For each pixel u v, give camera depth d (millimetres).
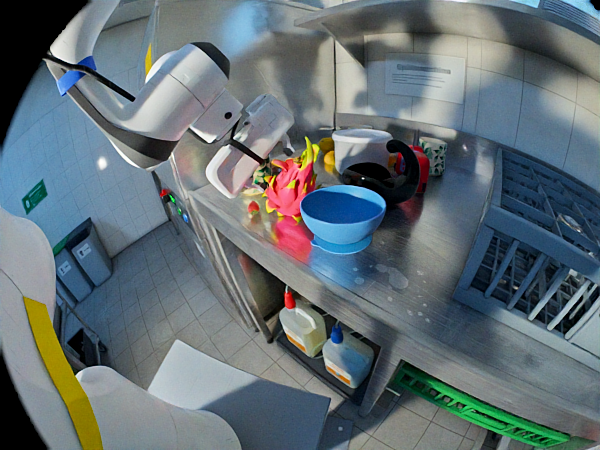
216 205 470
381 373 384
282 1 400
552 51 196
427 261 308
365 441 700
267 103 330
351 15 385
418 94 637
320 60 679
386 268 300
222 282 805
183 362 317
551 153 431
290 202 365
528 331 190
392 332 226
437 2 230
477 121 565
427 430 707
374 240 349
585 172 357
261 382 309
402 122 729
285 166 335
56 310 431
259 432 240
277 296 1122
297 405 282
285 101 676
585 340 129
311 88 728
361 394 856
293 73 632
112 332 974
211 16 293
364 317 246
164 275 1484
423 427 722
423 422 742
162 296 1309
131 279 1424
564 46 134
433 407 793
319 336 947
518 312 199
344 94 825
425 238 351
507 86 419
